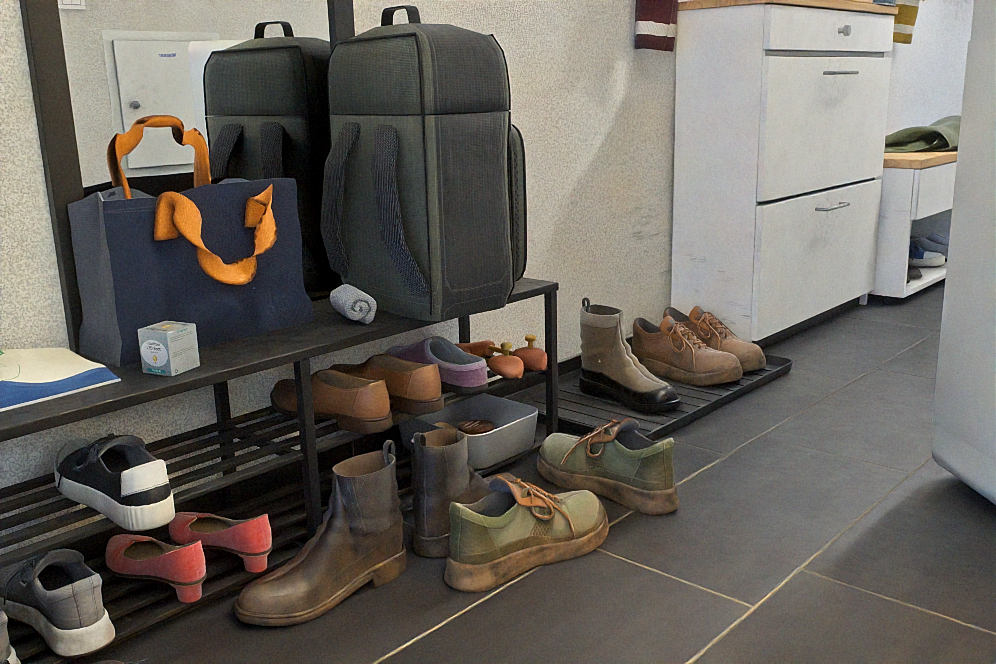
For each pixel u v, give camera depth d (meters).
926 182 2.947
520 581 1.405
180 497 1.285
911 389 2.217
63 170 1.348
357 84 1.547
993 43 1.471
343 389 1.509
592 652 1.224
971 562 1.421
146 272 1.333
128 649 1.261
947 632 1.244
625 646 1.234
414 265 1.478
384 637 1.271
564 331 2.315
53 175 1.339
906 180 2.924
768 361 2.432
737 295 2.490
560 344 2.311
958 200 1.586
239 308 1.454
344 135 1.586
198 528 1.530
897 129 3.716
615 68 2.307
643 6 2.287
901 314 2.921
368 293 1.638
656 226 2.547
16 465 1.384
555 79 2.147
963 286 1.584
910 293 3.049
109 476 1.194
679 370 2.304
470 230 1.515
